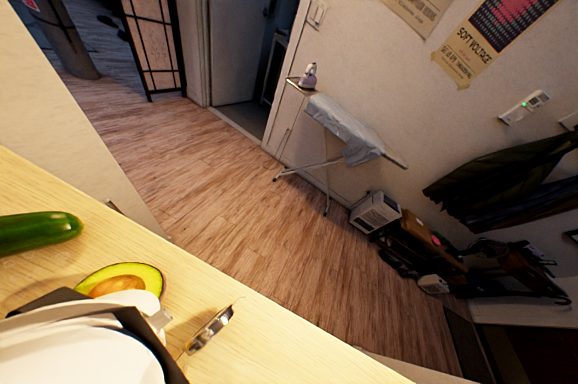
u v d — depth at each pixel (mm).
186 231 1044
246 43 1740
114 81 1441
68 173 353
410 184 1542
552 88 880
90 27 1683
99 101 1265
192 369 168
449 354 1510
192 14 1246
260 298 234
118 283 143
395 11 897
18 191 180
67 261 169
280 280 1153
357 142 1078
